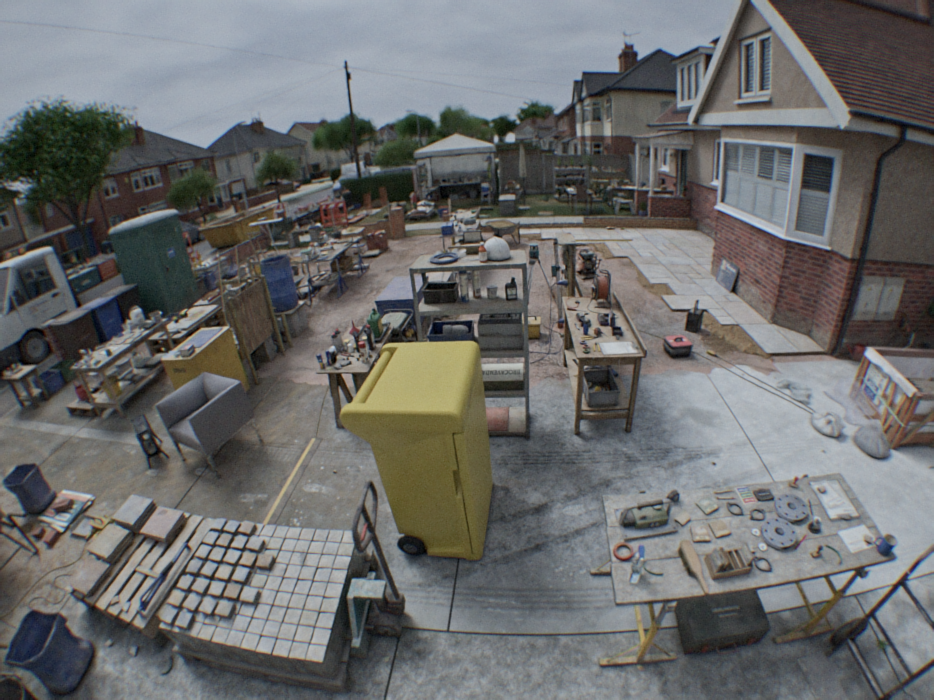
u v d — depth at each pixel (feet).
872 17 12.323
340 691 6.315
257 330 17.183
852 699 4.690
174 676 6.189
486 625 7.628
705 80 20.406
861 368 11.954
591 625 7.377
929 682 4.307
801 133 13.730
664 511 6.523
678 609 7.119
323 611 6.767
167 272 24.844
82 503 10.188
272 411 15.084
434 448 7.617
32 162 32.883
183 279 26.675
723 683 5.756
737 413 12.807
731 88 18.378
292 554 7.970
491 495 10.942
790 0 12.806
